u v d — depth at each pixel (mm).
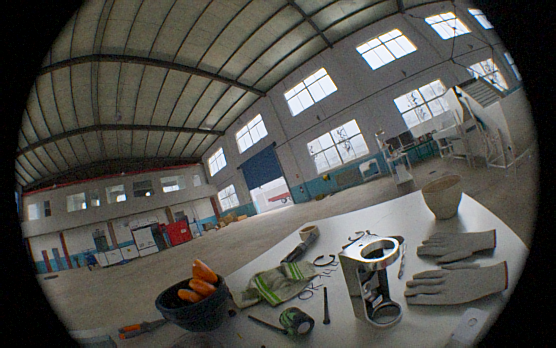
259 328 239
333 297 281
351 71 7185
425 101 5317
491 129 730
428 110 5343
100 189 8505
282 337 199
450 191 268
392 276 250
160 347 142
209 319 219
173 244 8047
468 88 1063
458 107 1509
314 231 751
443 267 159
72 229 4892
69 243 4108
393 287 216
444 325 57
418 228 364
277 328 221
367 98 7037
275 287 396
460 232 203
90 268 3381
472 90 972
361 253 186
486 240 98
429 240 262
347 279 198
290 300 325
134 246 6120
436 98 4848
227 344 191
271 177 11975
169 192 13001
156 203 11697
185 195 14168
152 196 11593
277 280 414
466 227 195
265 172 12316
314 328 203
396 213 571
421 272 190
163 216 12971
